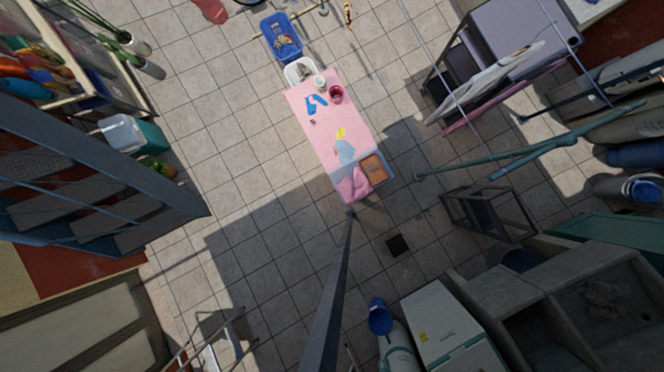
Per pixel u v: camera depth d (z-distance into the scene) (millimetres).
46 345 1704
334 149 1566
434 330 1646
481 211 1896
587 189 2367
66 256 1851
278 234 2314
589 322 1545
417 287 2269
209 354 1847
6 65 1796
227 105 2440
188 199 2143
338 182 1564
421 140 2410
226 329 2046
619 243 1758
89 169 2288
